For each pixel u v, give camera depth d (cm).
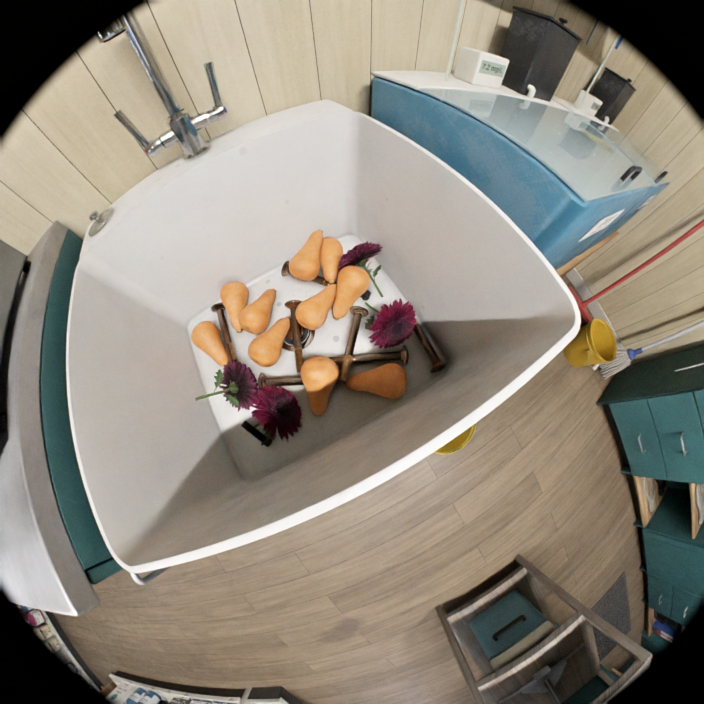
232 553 82.5
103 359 22.3
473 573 78.5
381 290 51.3
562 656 25.0
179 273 37.9
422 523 86.6
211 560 80.8
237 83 19.5
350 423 44.6
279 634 69.9
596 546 74.2
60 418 14.6
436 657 63.7
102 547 12.0
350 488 13.7
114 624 55.4
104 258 24.1
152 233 27.5
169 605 69.7
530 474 89.5
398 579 79.7
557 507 83.9
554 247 25.2
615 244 73.8
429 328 47.3
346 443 33.2
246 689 51.4
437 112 22.1
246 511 19.4
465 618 64.0
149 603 68.0
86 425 16.2
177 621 66.6
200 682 49.4
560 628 31.3
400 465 14.0
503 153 19.4
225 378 43.5
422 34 18.0
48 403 13.4
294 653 66.0
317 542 85.1
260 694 48.4
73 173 14.3
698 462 33.4
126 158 19.7
